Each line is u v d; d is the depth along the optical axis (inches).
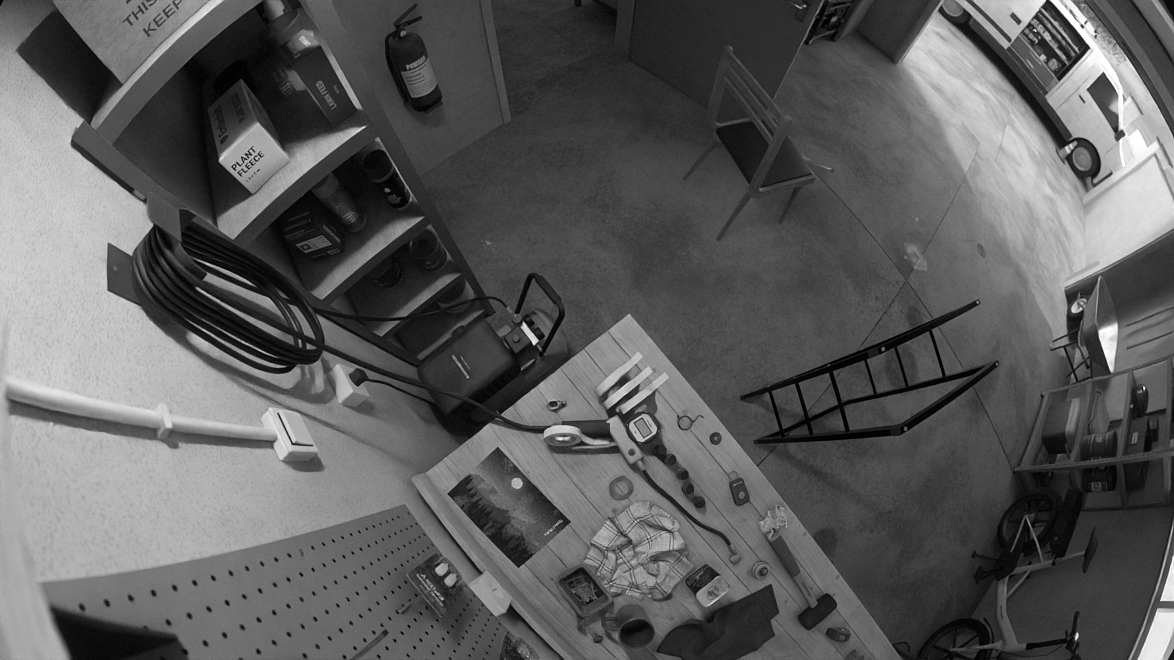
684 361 74.14
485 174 83.79
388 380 49.91
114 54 7.38
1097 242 81.57
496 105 81.00
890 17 92.97
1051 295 82.06
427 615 19.19
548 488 34.89
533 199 82.18
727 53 49.40
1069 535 36.92
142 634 3.12
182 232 15.50
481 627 23.09
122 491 6.89
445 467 35.11
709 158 86.09
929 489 67.05
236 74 24.26
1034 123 113.59
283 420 19.47
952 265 81.93
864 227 83.33
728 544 33.14
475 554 30.73
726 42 69.35
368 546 19.65
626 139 86.80
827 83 96.98
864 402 72.37
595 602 31.78
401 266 56.09
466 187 82.90
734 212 72.43
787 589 32.19
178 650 4.86
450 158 85.00
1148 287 39.03
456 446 58.81
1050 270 84.99
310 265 39.18
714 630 30.00
